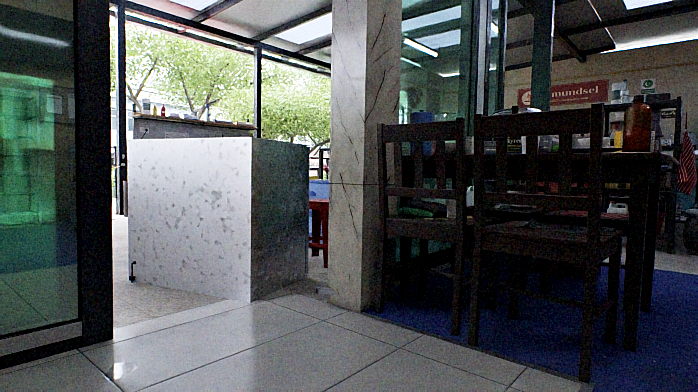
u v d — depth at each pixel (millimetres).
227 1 5813
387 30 1949
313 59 8235
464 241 1653
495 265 1946
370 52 1859
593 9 6414
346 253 1945
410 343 1570
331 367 1364
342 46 1925
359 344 1551
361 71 1854
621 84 3905
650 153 1445
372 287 1960
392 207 2055
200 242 2126
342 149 1943
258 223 2047
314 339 1589
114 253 3103
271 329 1681
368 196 1901
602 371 1371
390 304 2025
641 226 1496
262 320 1779
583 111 1265
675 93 7558
